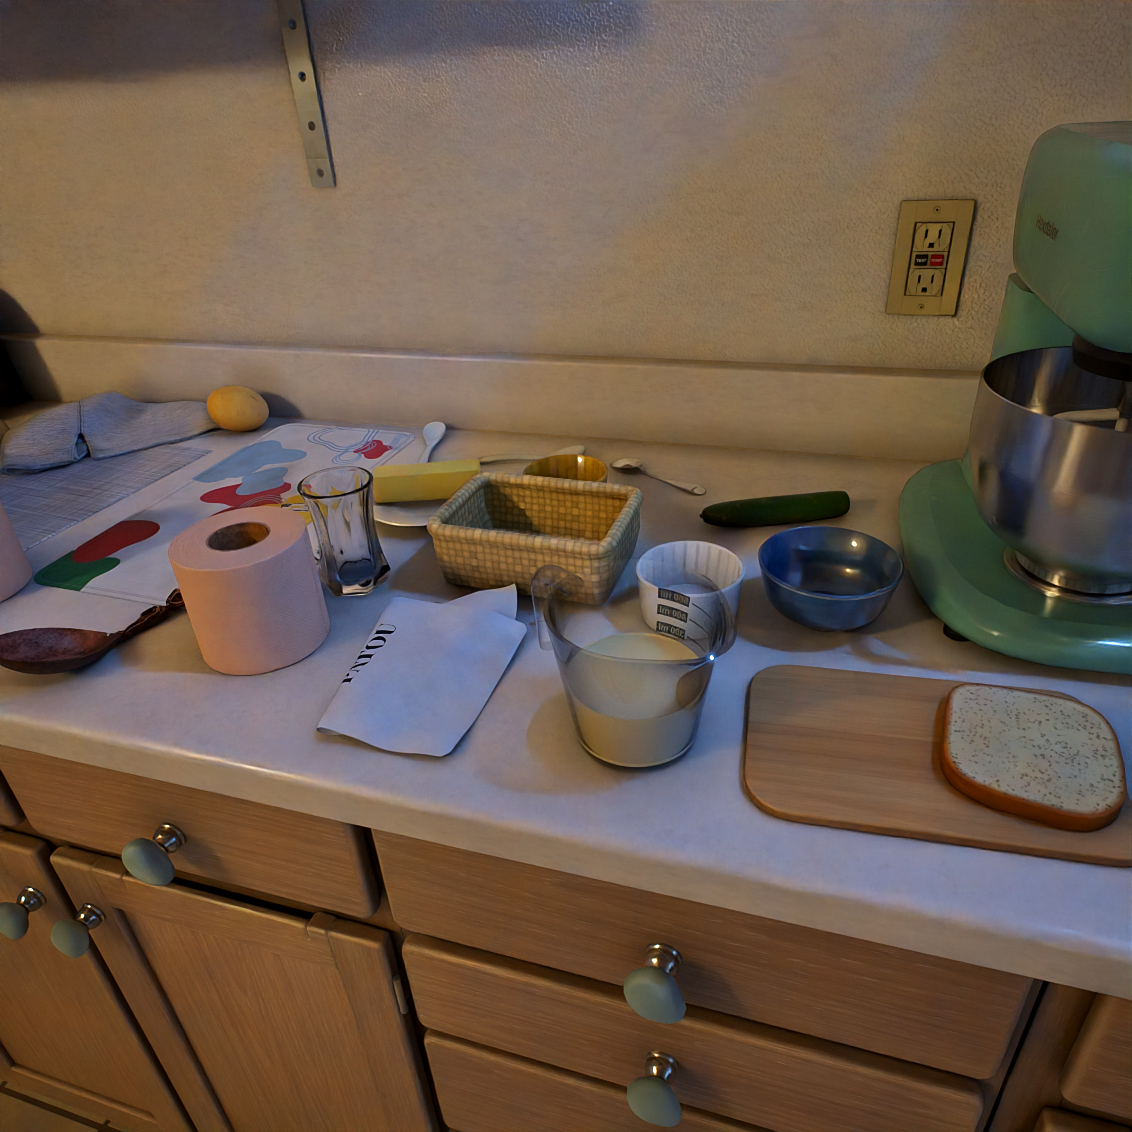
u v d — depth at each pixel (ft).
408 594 2.473
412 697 1.988
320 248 3.474
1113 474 1.747
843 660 2.094
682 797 1.727
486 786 1.782
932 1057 1.762
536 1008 2.138
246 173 3.405
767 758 1.775
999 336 2.494
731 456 3.230
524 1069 2.326
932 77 2.563
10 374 4.137
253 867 2.209
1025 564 2.161
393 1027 2.426
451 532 2.333
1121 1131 1.756
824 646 2.148
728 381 3.163
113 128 3.483
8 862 2.649
